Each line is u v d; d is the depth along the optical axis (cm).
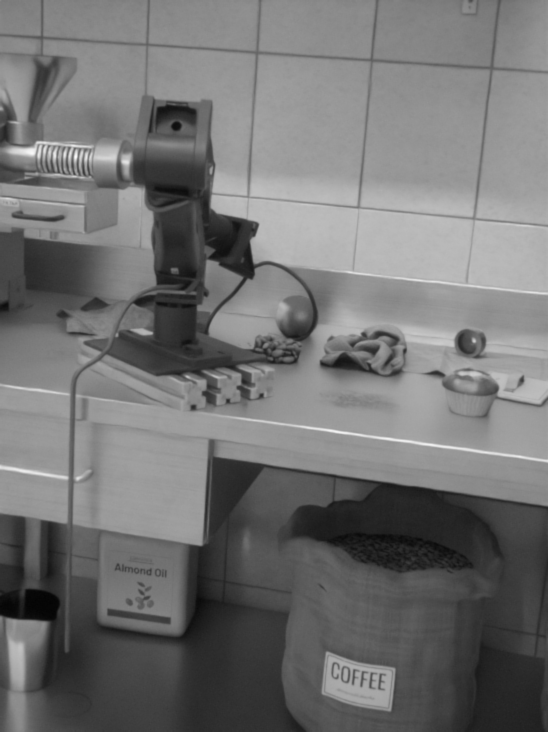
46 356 170.1
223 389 151.5
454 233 196.7
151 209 140.4
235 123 201.2
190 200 136.7
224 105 200.9
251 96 199.4
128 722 180.0
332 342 179.0
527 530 206.4
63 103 207.8
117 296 212.2
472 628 173.0
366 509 191.0
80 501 158.8
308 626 173.6
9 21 206.5
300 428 145.8
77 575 231.1
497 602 211.1
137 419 150.9
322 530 187.7
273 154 200.9
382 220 199.1
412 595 162.8
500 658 208.0
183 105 139.5
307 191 201.0
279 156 200.7
